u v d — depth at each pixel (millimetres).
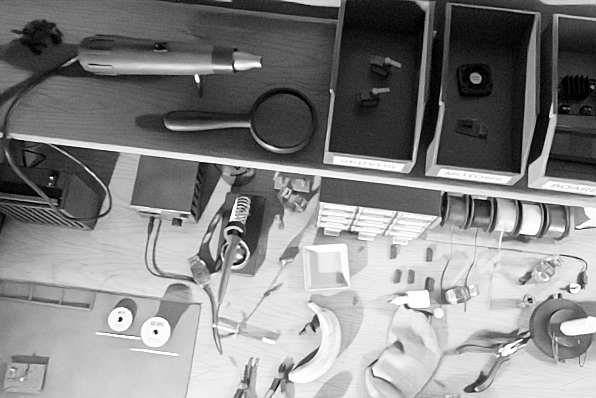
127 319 1095
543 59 706
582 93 720
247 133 723
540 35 726
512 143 712
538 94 656
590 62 746
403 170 701
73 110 731
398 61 746
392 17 726
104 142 719
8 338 1094
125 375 1076
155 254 1142
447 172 684
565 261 1139
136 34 761
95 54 705
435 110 693
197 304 1115
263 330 1102
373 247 1146
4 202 1001
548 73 684
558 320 1067
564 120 724
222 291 975
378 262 1138
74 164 1193
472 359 1088
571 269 1135
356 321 1107
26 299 1114
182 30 763
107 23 765
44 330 1099
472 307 1114
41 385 1064
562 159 701
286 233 1154
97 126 725
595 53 745
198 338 1098
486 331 1102
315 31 763
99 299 1115
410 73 742
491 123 723
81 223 1090
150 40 703
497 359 1081
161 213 1105
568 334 1051
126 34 761
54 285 1125
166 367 1080
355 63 745
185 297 1119
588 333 1074
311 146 718
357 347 1094
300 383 1076
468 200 1110
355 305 1115
